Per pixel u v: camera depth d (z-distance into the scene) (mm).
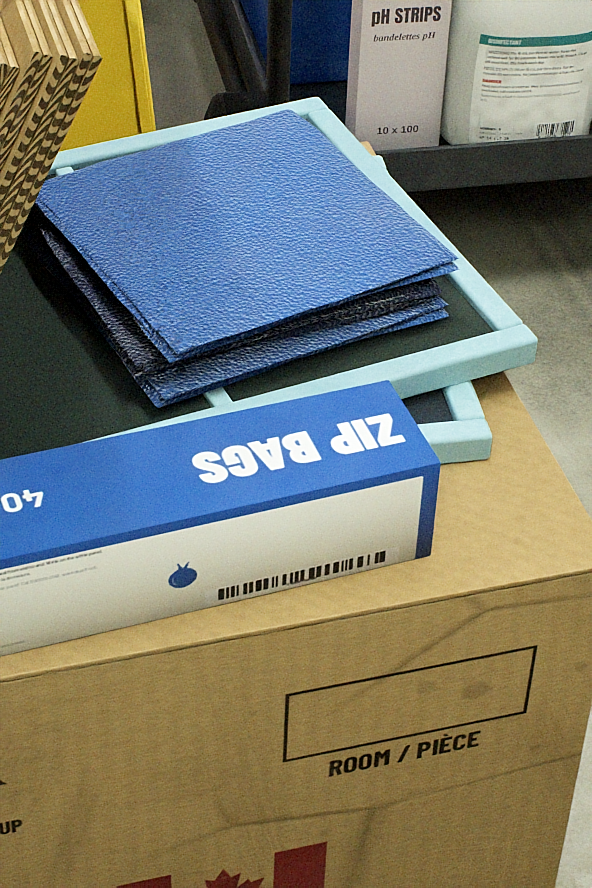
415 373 1144
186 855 1142
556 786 1203
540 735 1165
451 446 1132
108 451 1034
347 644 1062
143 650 1020
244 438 1046
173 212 1197
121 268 1152
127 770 1078
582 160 1865
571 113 1848
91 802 1087
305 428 1054
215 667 1043
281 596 1054
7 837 1086
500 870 1245
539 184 2123
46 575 987
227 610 1045
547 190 2114
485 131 1848
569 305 1954
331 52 1949
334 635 1054
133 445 1038
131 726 1055
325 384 1131
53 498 1004
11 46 807
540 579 1073
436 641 1081
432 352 1158
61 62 782
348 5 1914
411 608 1058
